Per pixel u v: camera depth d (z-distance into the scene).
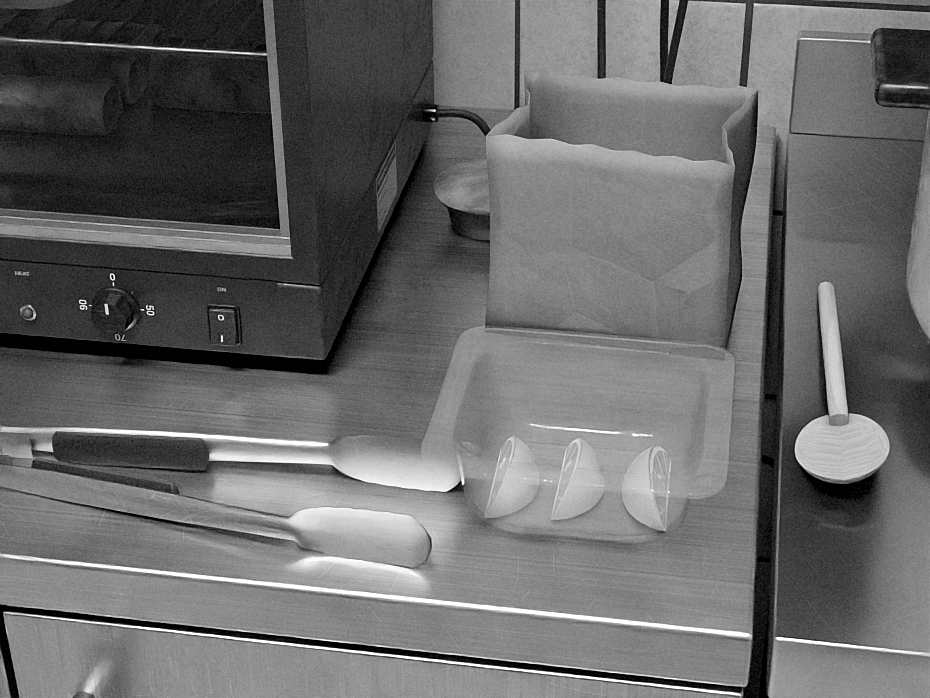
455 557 1.003
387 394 1.152
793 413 1.128
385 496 1.054
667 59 1.420
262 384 1.164
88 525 1.033
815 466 1.063
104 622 1.024
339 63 1.126
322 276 1.128
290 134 1.072
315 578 0.988
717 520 1.031
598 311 1.190
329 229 1.137
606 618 0.957
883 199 1.389
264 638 1.011
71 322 1.177
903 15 1.450
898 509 1.038
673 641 0.954
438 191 1.335
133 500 1.038
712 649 0.952
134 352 1.200
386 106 1.285
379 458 1.052
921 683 0.939
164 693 1.045
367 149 1.232
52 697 1.064
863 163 1.446
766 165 1.445
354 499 1.052
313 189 1.090
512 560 1.000
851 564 0.994
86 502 1.048
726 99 1.211
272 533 1.009
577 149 1.126
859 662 0.939
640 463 1.037
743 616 0.956
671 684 0.974
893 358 1.184
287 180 1.090
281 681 1.023
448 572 0.992
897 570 0.989
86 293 1.162
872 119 1.479
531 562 0.999
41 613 1.032
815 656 0.942
